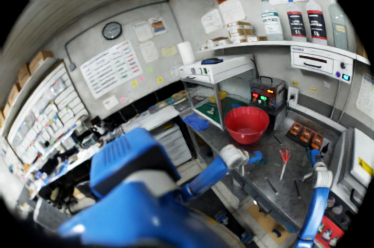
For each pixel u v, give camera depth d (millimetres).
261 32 529
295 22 221
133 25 1128
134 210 105
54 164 1174
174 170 253
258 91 658
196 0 768
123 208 109
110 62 1230
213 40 758
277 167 448
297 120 580
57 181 1351
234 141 714
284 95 595
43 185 848
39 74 651
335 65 131
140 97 1615
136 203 113
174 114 1311
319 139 380
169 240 73
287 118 666
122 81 1410
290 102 576
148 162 206
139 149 192
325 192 128
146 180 177
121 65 1314
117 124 1612
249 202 949
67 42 784
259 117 667
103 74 1253
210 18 824
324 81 295
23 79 436
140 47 1316
